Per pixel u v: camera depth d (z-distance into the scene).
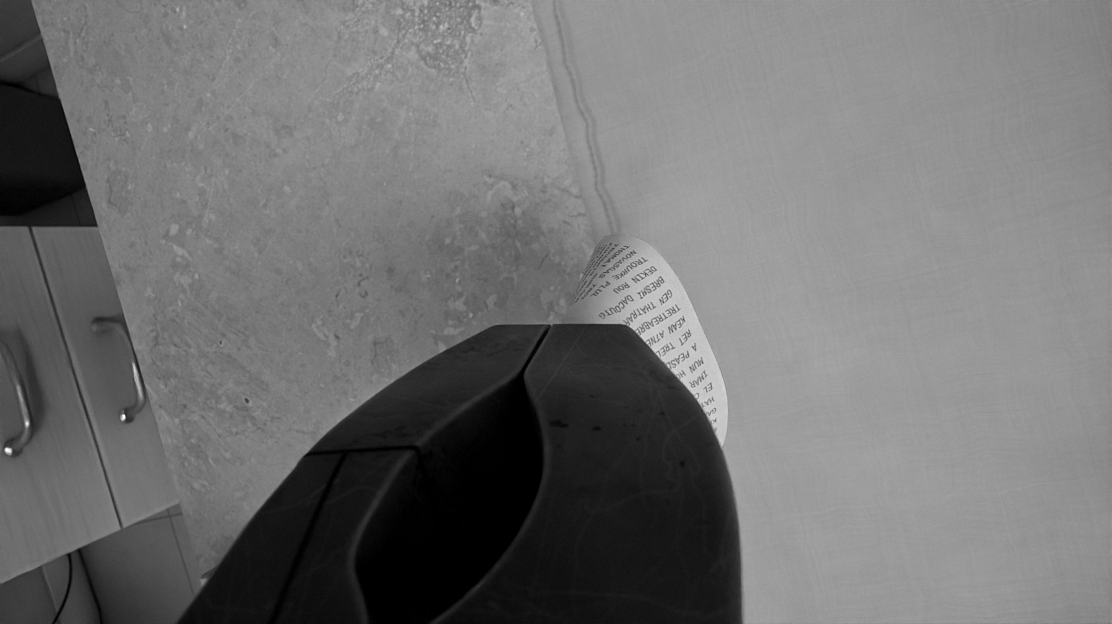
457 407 0.109
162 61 0.341
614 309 0.172
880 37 0.240
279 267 0.334
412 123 0.302
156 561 1.389
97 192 0.366
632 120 0.270
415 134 0.302
